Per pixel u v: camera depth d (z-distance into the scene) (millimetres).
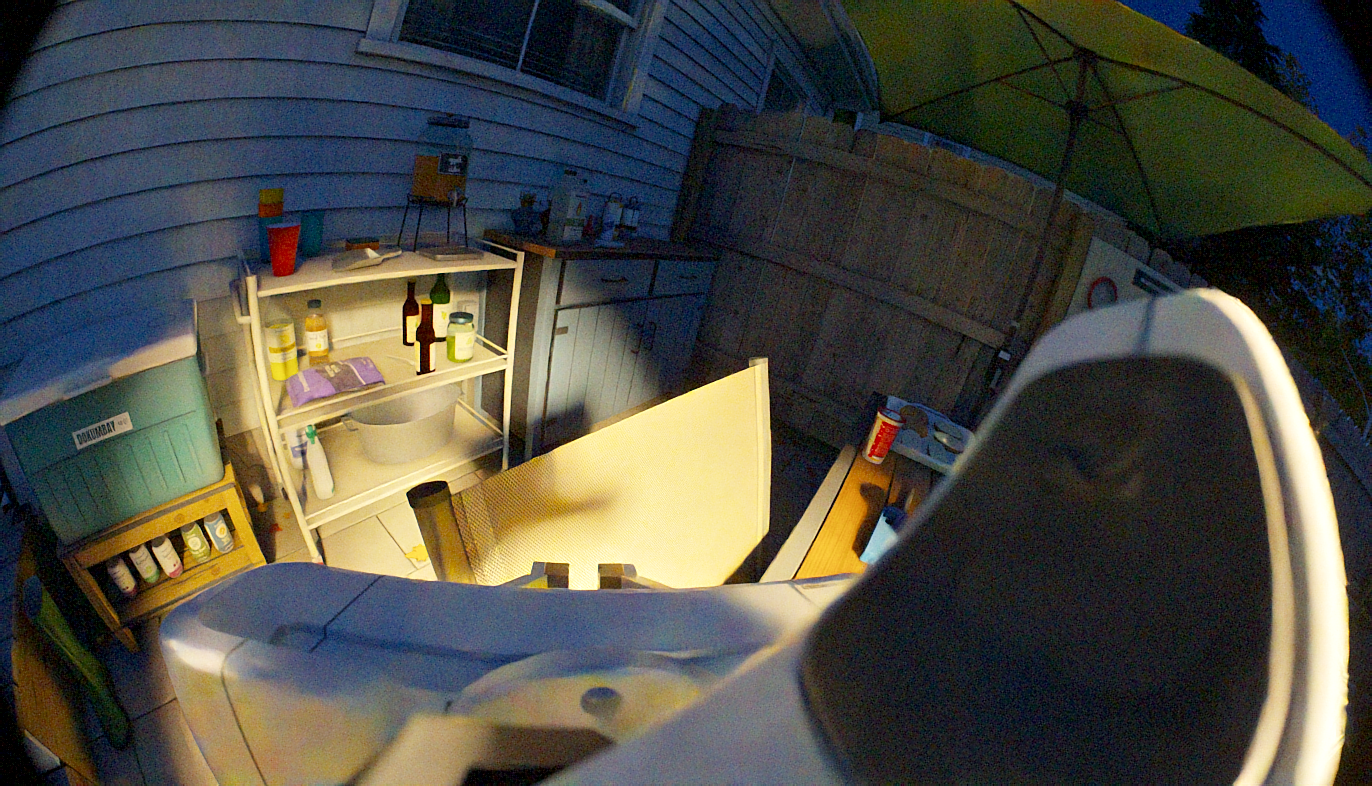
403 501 1335
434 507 210
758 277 2470
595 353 1739
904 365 2170
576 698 54
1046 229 1255
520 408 1647
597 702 61
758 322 2549
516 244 1411
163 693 362
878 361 2239
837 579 129
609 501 345
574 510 311
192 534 623
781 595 117
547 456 287
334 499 994
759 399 576
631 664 58
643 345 2027
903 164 1874
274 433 725
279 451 748
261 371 657
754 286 2498
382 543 1143
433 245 1233
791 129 2110
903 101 1919
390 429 1140
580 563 318
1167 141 850
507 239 1430
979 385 1975
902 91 1758
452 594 96
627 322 1838
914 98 1850
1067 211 1495
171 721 326
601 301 1660
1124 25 456
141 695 302
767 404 593
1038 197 1558
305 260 841
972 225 1786
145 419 436
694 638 91
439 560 215
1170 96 662
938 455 945
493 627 85
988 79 1419
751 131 2226
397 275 894
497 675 55
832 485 755
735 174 2356
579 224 1456
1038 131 1507
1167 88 614
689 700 58
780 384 2539
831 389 2422
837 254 2199
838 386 2396
